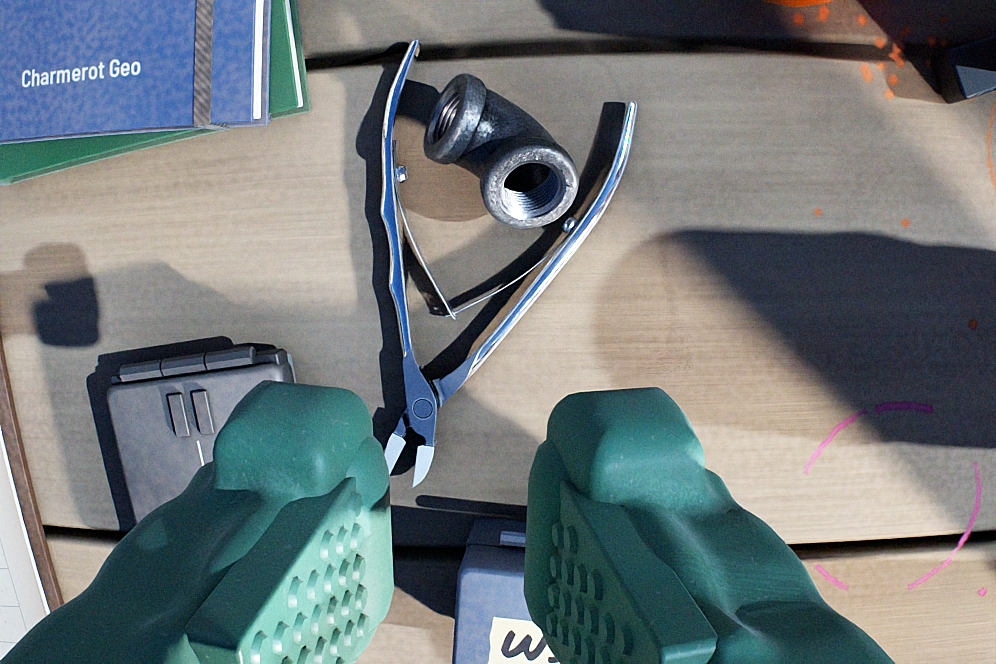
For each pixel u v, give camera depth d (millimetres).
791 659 64
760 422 256
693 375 256
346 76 253
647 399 93
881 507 256
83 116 235
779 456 257
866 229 244
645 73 244
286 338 266
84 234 268
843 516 257
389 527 98
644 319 255
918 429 251
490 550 240
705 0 240
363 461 92
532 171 244
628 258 253
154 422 257
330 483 87
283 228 261
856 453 254
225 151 260
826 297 248
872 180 242
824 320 249
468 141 225
